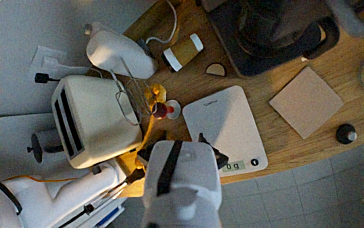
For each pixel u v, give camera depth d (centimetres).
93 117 29.4
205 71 31.8
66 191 34.5
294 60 23.7
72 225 47.7
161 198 10.6
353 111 20.5
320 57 22.5
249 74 25.2
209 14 27.0
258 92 28.6
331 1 5.4
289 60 22.0
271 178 105.1
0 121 38.0
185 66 35.2
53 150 35.9
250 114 28.2
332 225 83.2
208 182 13.3
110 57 24.0
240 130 29.4
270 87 27.4
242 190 116.4
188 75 35.2
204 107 32.4
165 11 34.6
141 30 38.0
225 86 31.5
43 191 30.1
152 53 39.2
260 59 24.0
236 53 25.7
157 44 38.2
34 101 47.5
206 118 32.5
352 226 76.2
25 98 42.6
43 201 28.4
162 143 20.4
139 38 40.8
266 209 108.3
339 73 21.2
